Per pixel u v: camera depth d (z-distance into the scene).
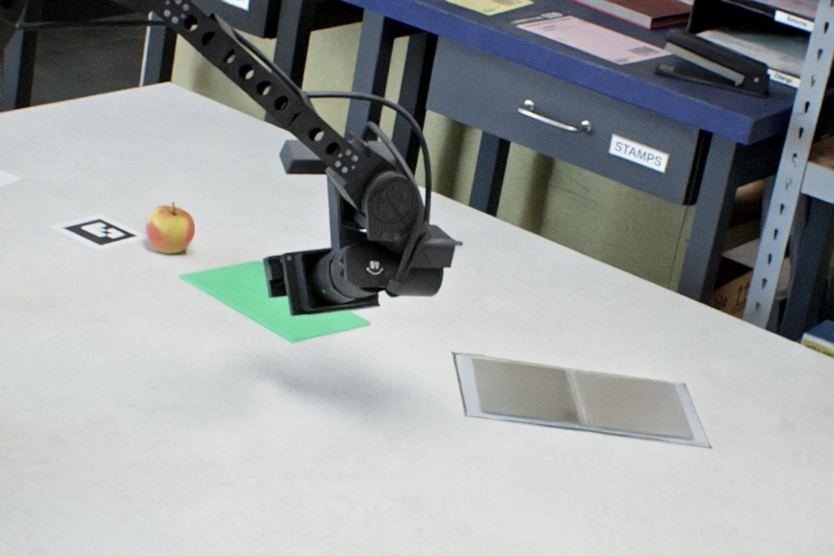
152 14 4.362
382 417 2.527
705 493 2.487
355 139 2.418
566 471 2.479
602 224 4.011
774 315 4.014
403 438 2.486
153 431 2.399
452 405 2.588
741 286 4.423
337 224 2.483
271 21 3.711
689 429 2.634
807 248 3.661
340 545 2.238
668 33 3.265
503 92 3.419
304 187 3.179
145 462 2.331
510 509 2.372
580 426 2.590
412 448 2.467
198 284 2.782
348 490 2.349
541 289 2.971
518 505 2.383
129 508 2.235
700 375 2.793
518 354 2.757
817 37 3.170
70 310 2.652
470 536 2.301
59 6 6.122
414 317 2.810
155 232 2.838
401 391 2.599
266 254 2.920
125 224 2.934
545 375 2.708
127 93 3.430
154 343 2.607
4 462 2.280
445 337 2.768
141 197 3.034
